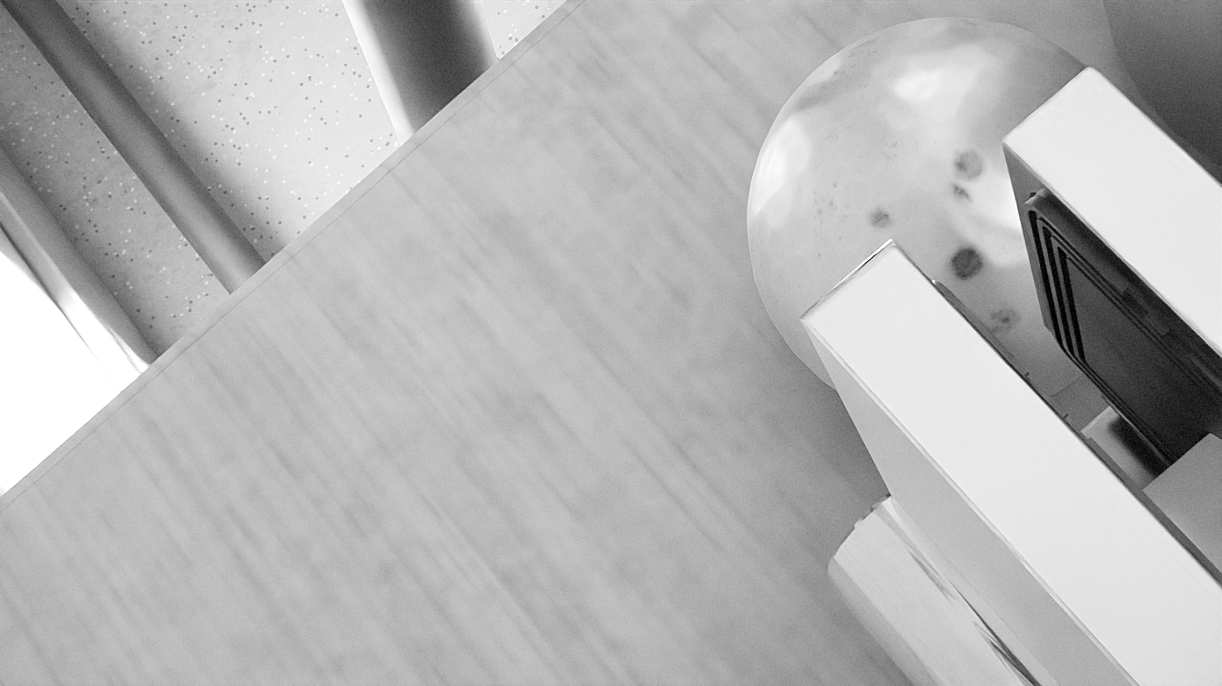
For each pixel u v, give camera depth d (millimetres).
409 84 511
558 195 261
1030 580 132
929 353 135
